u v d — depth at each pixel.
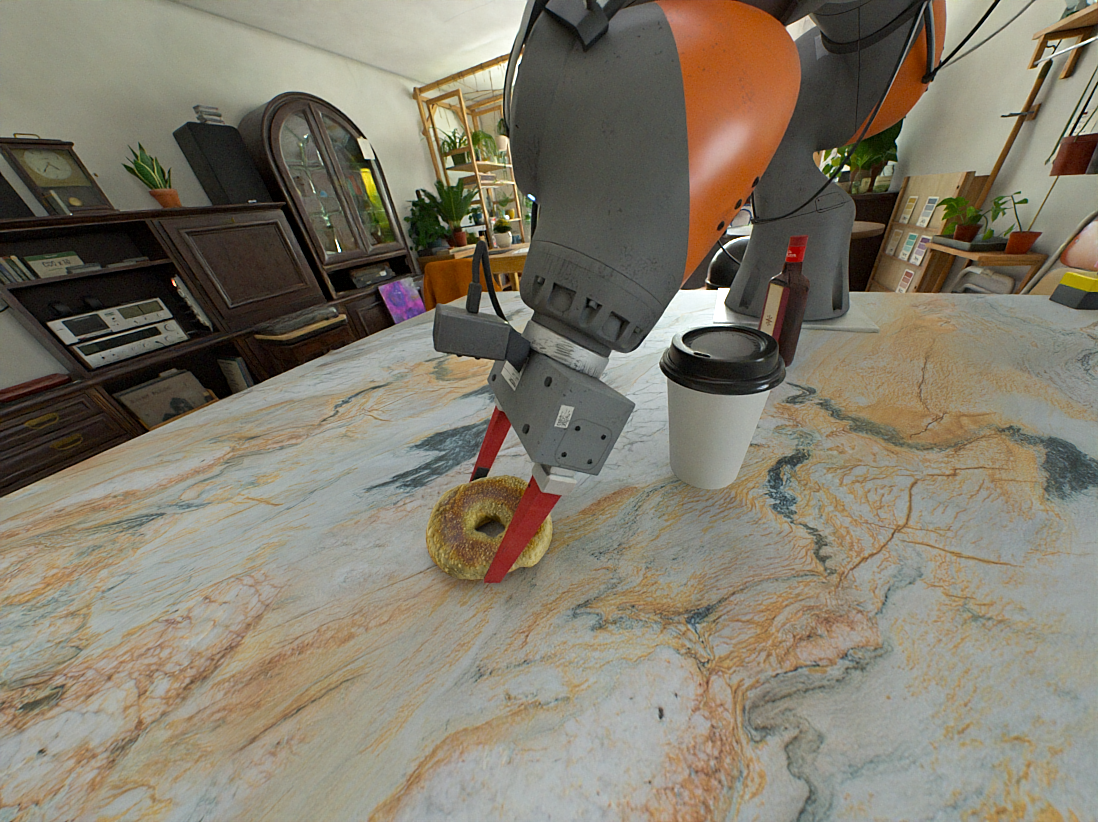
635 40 0.138
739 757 0.143
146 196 1.797
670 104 0.140
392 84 3.110
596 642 0.193
